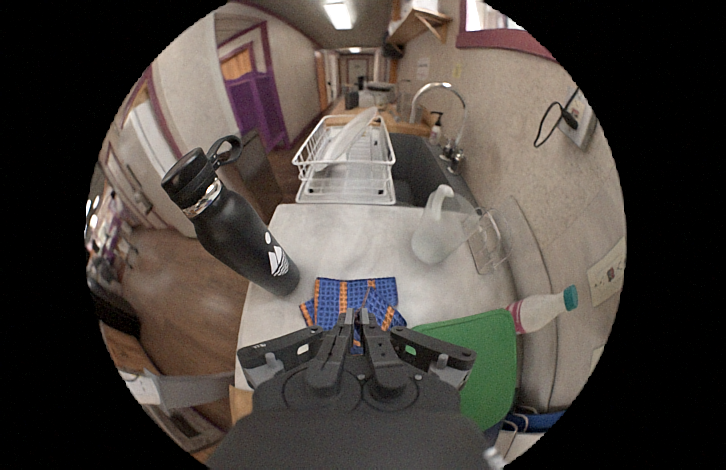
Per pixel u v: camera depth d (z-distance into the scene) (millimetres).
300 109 2391
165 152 509
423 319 242
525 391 94
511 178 278
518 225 256
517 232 260
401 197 881
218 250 116
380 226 346
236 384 164
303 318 246
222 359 791
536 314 113
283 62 1271
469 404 88
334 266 298
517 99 152
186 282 1119
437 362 60
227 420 441
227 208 112
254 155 1076
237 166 918
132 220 1409
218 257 124
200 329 891
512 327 130
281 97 1650
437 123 569
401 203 756
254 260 156
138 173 394
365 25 1112
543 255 183
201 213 91
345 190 441
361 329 108
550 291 145
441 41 278
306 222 354
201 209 89
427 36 366
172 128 413
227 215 112
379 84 950
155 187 604
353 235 334
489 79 207
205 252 1328
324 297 247
